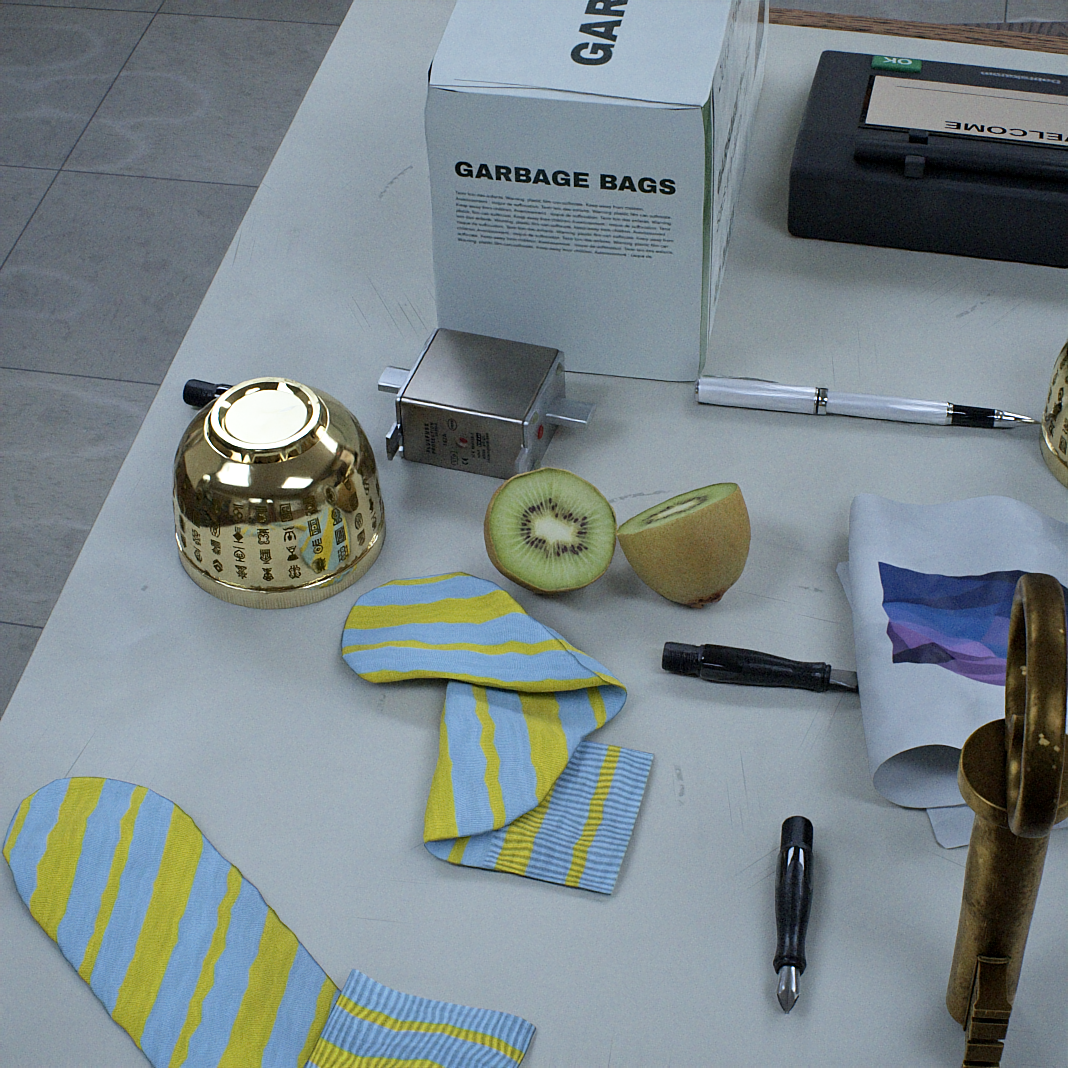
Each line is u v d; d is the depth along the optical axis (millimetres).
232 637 822
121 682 808
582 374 920
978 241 961
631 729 787
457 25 875
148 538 859
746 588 833
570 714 787
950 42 1089
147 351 2159
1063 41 1089
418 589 830
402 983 714
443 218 882
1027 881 646
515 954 721
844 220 968
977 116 993
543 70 850
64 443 2069
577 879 738
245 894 737
